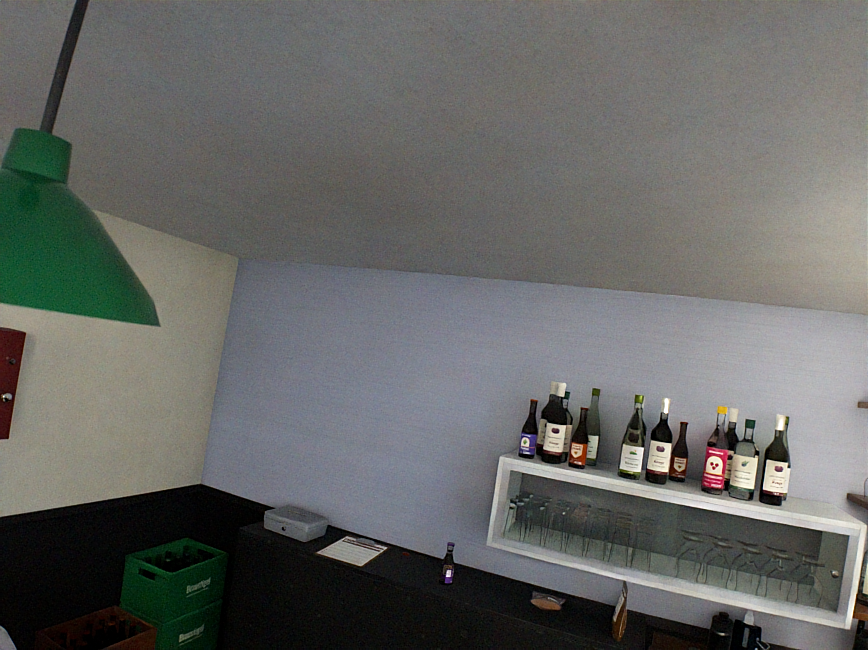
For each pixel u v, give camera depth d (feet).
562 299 7.691
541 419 7.113
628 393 7.205
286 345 9.325
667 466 6.067
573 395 7.469
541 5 1.944
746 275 5.434
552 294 7.753
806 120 2.364
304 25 2.298
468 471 7.877
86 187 5.950
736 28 1.857
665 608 6.683
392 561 7.533
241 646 7.599
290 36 2.400
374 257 7.850
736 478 5.749
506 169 3.671
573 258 5.984
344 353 8.882
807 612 5.104
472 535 7.734
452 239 5.989
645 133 2.814
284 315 9.419
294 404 9.116
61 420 7.097
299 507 8.837
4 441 6.390
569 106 2.673
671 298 7.151
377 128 3.312
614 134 2.891
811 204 3.316
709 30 1.901
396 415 8.405
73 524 7.373
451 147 3.440
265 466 9.181
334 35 2.349
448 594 6.686
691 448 6.829
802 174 2.923
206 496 9.576
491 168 3.697
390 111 3.049
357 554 7.555
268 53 2.576
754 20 1.793
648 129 2.764
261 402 9.372
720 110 2.442
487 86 2.609
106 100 3.382
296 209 5.674
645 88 2.383
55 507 7.101
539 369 7.688
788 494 6.341
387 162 3.886
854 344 6.269
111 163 4.850
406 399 8.378
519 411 7.717
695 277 5.916
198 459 9.560
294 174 4.480
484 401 7.923
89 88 3.216
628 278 6.562
